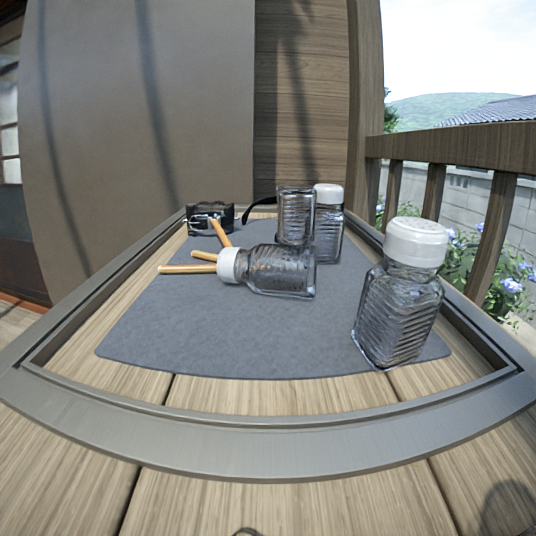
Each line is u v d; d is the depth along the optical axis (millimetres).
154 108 609
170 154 639
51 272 764
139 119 617
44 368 105
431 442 63
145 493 54
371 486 56
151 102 605
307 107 731
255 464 67
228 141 626
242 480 63
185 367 130
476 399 76
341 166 773
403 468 61
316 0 636
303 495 58
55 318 142
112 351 133
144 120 618
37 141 638
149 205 677
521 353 91
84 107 610
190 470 63
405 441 68
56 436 66
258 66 704
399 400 102
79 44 559
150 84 592
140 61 576
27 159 654
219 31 553
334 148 760
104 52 568
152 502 50
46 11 520
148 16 541
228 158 637
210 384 121
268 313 189
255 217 500
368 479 60
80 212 693
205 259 284
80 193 677
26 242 907
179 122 617
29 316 894
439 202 324
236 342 155
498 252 201
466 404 75
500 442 51
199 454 71
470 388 84
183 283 232
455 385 98
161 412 90
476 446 56
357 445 72
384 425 79
